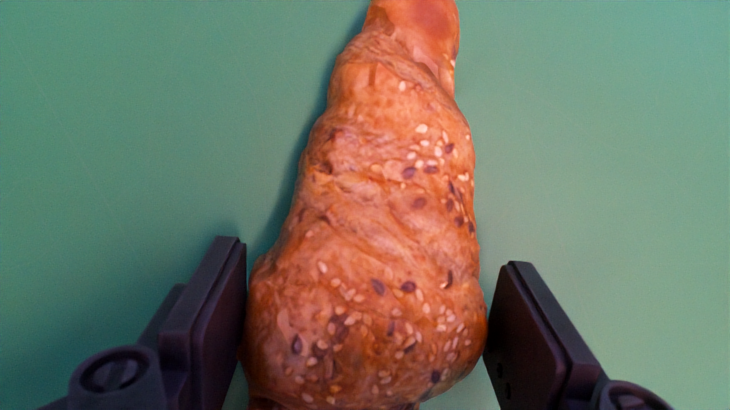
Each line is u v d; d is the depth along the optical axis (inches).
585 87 6.19
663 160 6.28
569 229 6.18
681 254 6.30
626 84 6.23
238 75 5.81
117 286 5.69
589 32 6.19
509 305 4.73
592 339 6.21
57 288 5.64
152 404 3.02
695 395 6.31
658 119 6.27
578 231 6.19
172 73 5.74
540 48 6.14
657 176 6.27
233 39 5.80
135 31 5.71
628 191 6.24
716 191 6.33
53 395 5.64
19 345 5.61
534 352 4.11
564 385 3.76
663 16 6.27
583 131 6.19
